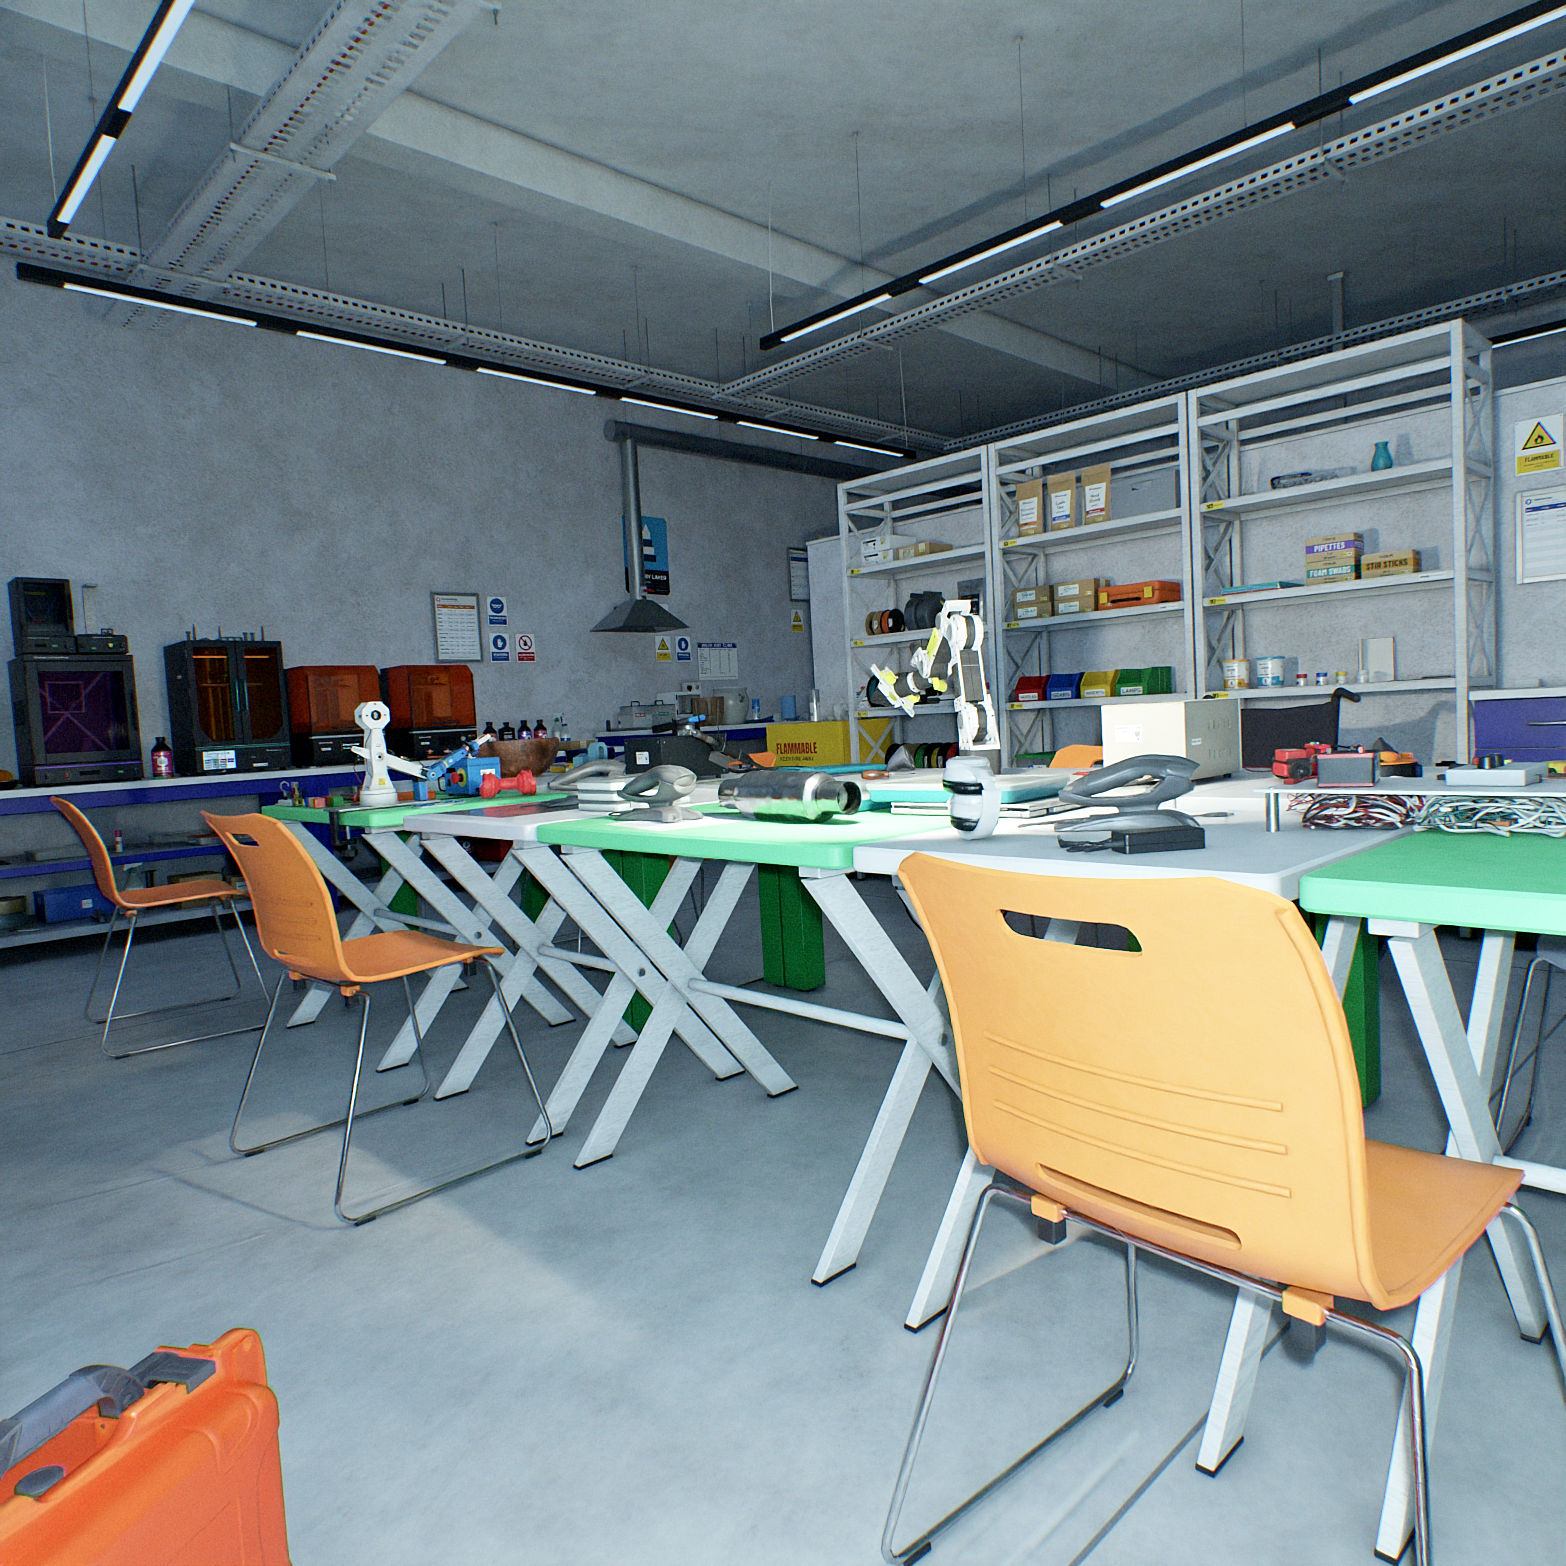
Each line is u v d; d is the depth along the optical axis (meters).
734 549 8.815
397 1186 2.244
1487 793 1.333
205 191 4.087
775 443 9.131
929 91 4.422
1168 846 1.396
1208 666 4.606
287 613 6.358
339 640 6.572
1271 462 4.617
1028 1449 1.350
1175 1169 0.902
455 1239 1.994
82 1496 0.925
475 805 3.108
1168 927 0.807
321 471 6.489
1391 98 4.666
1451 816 1.433
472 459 7.180
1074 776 2.583
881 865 1.581
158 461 5.878
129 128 4.375
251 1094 2.886
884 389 8.492
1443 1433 1.338
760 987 3.733
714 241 5.326
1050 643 5.471
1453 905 1.047
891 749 5.899
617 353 7.336
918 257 6.043
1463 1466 1.280
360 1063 2.121
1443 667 4.213
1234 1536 1.193
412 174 4.436
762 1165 2.249
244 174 3.981
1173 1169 0.903
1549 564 3.935
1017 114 4.631
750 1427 1.421
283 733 5.777
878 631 5.883
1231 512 4.647
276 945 2.297
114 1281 1.906
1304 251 6.252
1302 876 1.228
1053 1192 1.041
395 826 3.009
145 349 5.831
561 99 4.337
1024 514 5.151
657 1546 1.224
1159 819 1.610
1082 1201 1.004
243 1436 1.051
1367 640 4.326
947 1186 2.103
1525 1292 1.443
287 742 5.790
